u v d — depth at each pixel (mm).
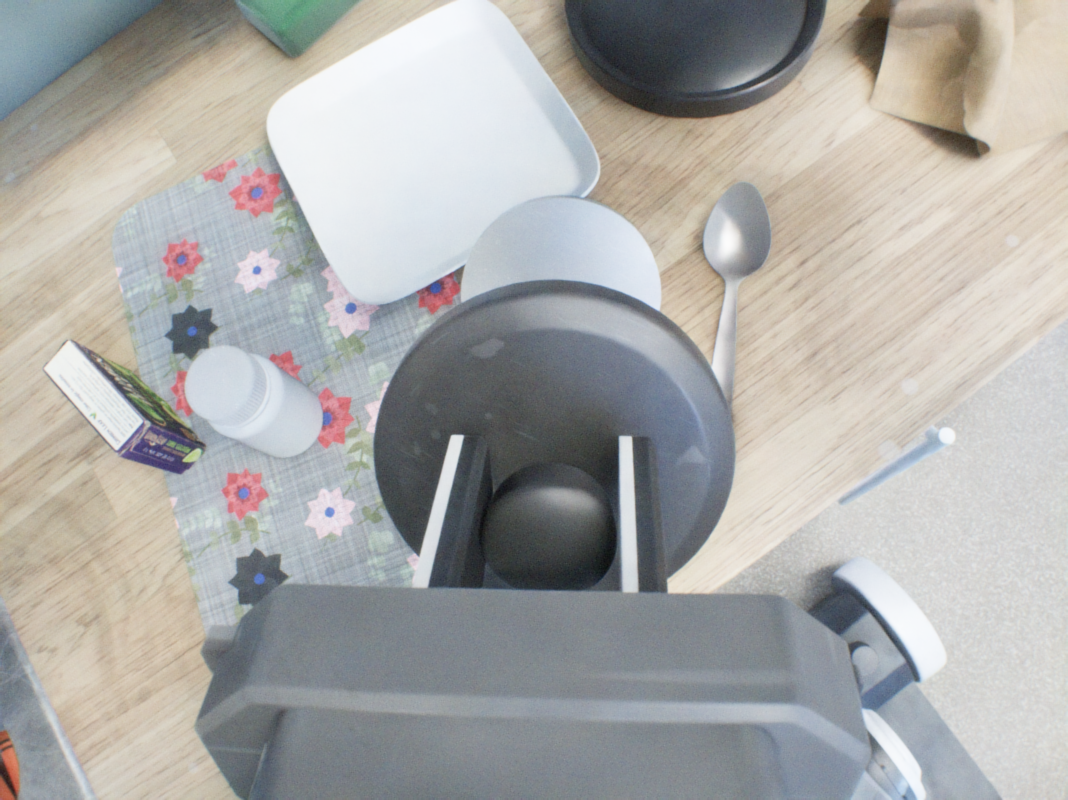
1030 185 524
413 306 562
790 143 554
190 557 541
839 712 137
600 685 135
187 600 536
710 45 562
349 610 149
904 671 1109
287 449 520
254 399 457
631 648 140
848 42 567
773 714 130
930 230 526
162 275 596
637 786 124
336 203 578
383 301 537
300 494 541
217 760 153
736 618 143
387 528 528
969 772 1091
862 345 515
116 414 494
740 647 138
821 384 513
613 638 142
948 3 491
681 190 557
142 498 558
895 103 544
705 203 552
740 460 508
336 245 561
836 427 505
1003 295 509
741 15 565
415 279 554
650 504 184
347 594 152
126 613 540
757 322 528
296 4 591
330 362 560
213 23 649
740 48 559
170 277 595
